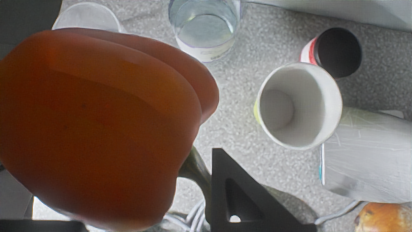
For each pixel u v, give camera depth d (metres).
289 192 0.462
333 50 0.385
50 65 0.090
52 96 0.091
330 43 0.385
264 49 0.464
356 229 0.437
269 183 0.462
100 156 0.094
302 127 0.396
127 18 0.463
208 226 0.460
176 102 0.102
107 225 0.104
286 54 0.464
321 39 0.385
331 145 0.395
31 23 1.360
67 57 0.092
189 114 0.106
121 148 0.096
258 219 0.104
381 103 0.465
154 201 0.101
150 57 0.106
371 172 0.306
